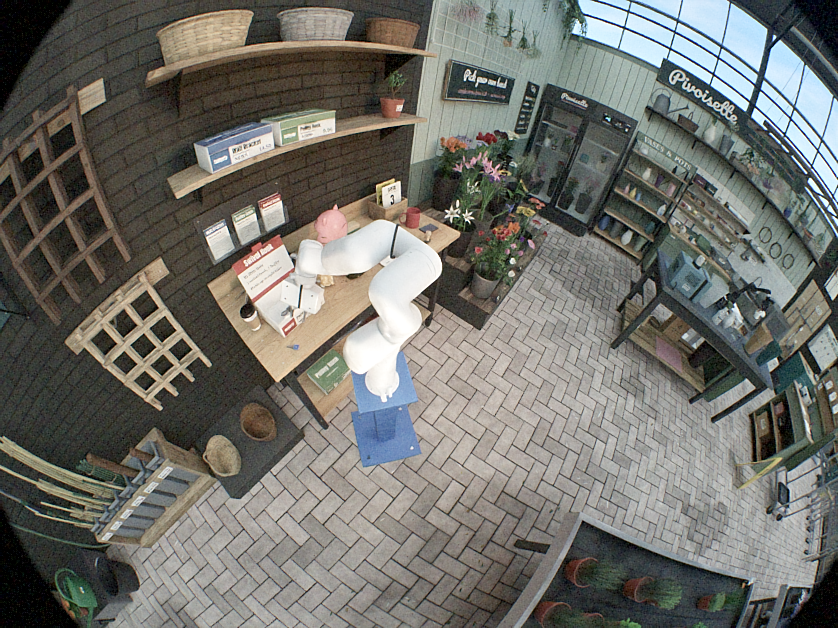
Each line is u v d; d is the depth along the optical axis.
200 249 0.814
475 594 0.957
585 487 1.442
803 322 1.590
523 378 2.000
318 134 0.787
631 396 1.977
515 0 1.166
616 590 0.509
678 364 2.007
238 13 0.283
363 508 1.258
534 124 3.147
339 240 0.542
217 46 0.319
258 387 1.504
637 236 3.593
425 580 1.008
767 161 1.322
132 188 0.444
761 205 1.743
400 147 1.490
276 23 0.480
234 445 1.223
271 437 1.268
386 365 0.798
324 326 0.994
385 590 0.936
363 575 0.981
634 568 0.564
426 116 1.485
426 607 0.884
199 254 0.820
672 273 1.685
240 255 1.010
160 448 0.782
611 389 2.009
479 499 1.378
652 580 0.451
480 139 1.967
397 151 1.492
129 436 0.680
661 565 0.541
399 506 1.299
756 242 2.050
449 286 2.153
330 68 0.798
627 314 2.382
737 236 2.289
